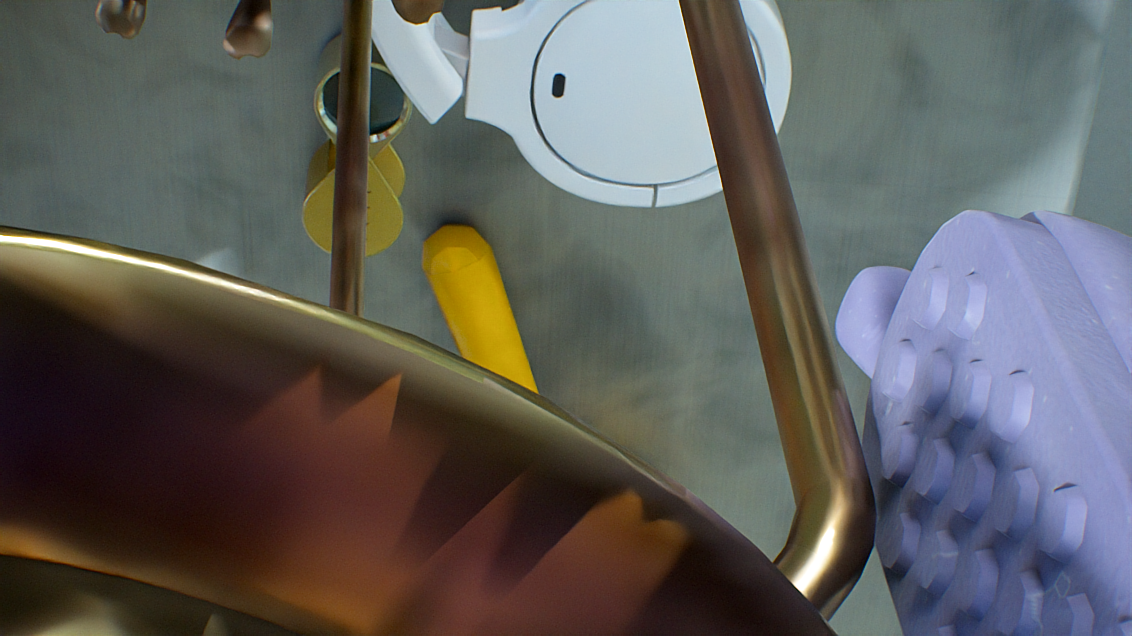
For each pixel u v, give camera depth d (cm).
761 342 11.2
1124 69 163.4
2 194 58.8
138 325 8.2
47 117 57.3
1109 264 9.7
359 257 23.6
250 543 8.6
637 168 55.7
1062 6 56.3
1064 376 8.8
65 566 8.5
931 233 60.7
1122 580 8.0
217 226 59.7
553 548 8.9
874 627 70.4
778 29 53.4
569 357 63.0
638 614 9.1
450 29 55.0
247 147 58.1
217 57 56.4
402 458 8.6
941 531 9.6
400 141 58.2
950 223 10.4
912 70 57.4
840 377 10.9
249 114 57.5
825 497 10.2
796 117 58.2
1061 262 9.7
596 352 62.9
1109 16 56.6
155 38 56.0
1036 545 8.7
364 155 25.1
